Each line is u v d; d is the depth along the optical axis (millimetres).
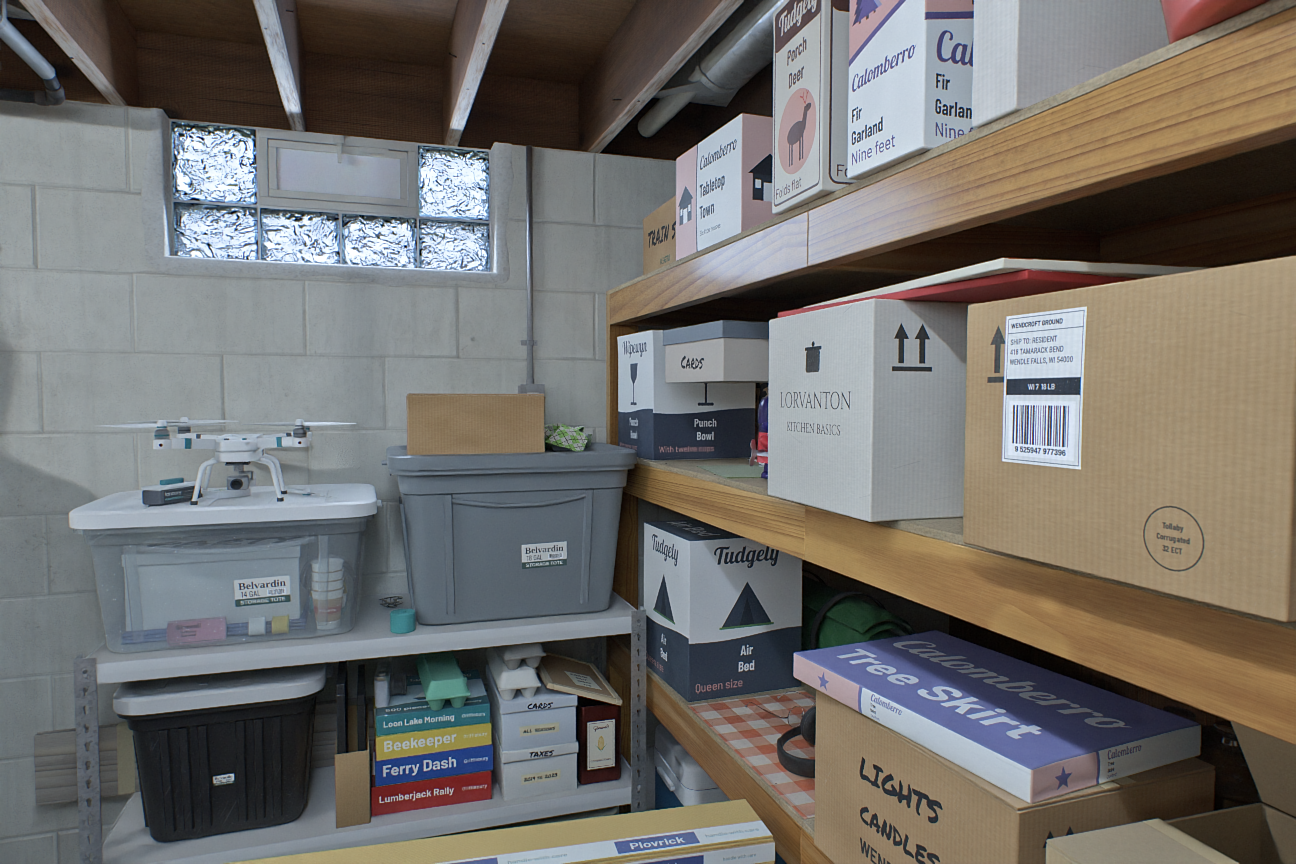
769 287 2206
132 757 1990
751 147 1552
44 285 1979
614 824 1360
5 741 1996
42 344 1983
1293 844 887
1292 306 581
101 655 1703
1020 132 869
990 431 864
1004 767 907
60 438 2004
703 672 1854
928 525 1036
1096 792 909
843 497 1121
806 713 1617
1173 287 667
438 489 1871
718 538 1854
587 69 2375
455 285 2290
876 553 1127
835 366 1134
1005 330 843
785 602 1921
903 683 1135
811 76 1232
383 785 1887
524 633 1921
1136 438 698
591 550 2012
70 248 1993
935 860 996
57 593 2019
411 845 1295
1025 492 818
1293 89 613
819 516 1269
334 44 2209
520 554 1957
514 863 1245
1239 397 617
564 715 1998
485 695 2009
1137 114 737
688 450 2092
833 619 1927
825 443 1163
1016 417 828
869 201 1131
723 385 2120
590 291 2415
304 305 2169
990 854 909
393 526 2264
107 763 1974
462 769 1944
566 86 2482
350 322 2204
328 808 1922
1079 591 805
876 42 1077
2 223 1946
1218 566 634
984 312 872
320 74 2262
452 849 1284
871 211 1127
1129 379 704
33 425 1984
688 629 1836
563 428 2092
